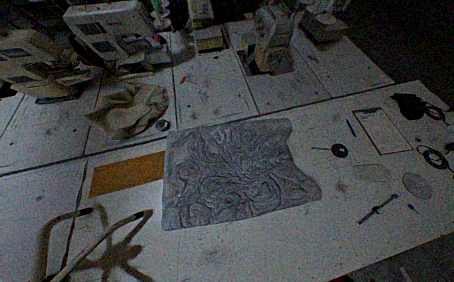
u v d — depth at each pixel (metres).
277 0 2.860
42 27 2.062
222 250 0.450
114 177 0.553
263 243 0.457
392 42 2.187
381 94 0.740
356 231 0.470
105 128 0.583
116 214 0.497
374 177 0.528
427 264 0.996
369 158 0.583
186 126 0.646
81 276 0.424
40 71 0.609
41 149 0.600
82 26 0.538
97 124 0.573
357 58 0.856
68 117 0.674
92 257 0.444
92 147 0.602
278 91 0.739
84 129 0.643
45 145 0.608
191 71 0.814
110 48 0.637
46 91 0.647
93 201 0.517
